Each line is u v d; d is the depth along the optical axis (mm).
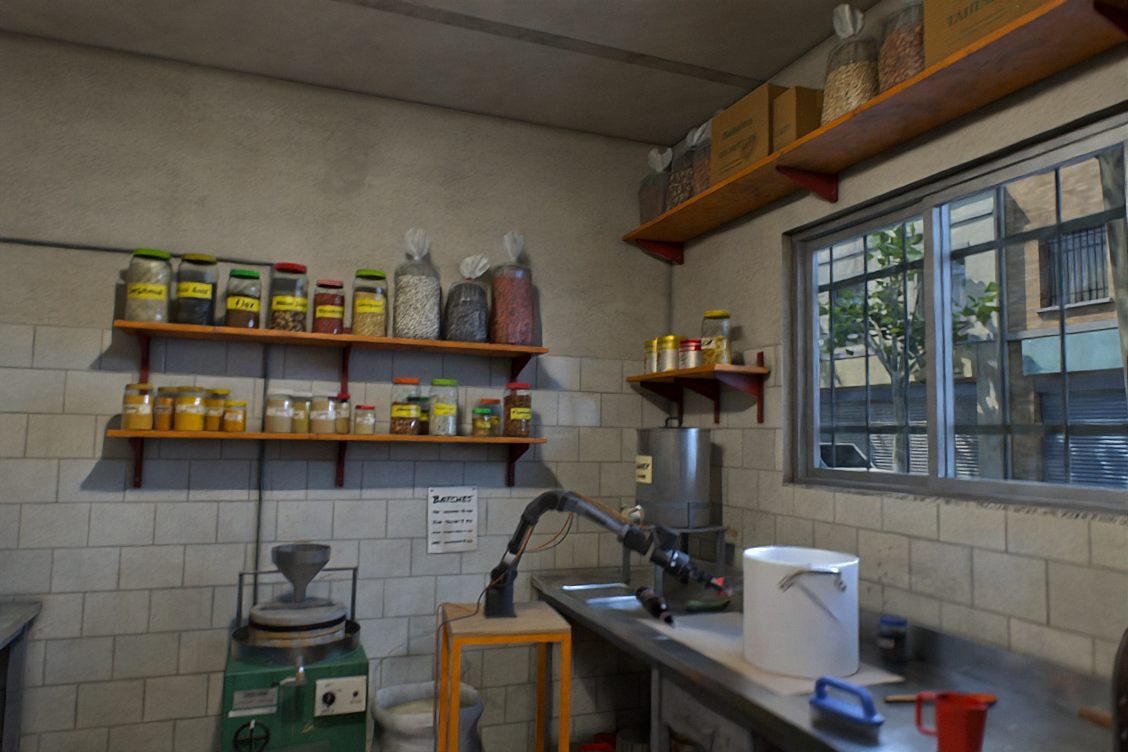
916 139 2145
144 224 2694
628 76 2814
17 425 2517
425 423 2900
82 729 2523
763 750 1767
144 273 2493
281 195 2868
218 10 2423
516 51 2647
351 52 2676
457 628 2155
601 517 2250
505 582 2293
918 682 1832
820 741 1475
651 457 2807
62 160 2617
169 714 2616
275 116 2880
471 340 2883
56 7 2423
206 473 2710
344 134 2969
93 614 2556
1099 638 1612
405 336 2804
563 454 3203
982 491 1951
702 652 2048
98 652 2554
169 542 2653
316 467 2845
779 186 2568
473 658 3007
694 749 2754
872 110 1964
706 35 2516
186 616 2656
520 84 2896
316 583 2817
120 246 2662
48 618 2510
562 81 2864
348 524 2872
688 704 2008
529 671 3086
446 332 2883
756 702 1672
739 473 2875
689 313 3280
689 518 2751
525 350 2898
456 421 3048
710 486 3059
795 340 2675
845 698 1708
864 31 2360
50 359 2564
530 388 3171
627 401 3328
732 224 3000
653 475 2797
